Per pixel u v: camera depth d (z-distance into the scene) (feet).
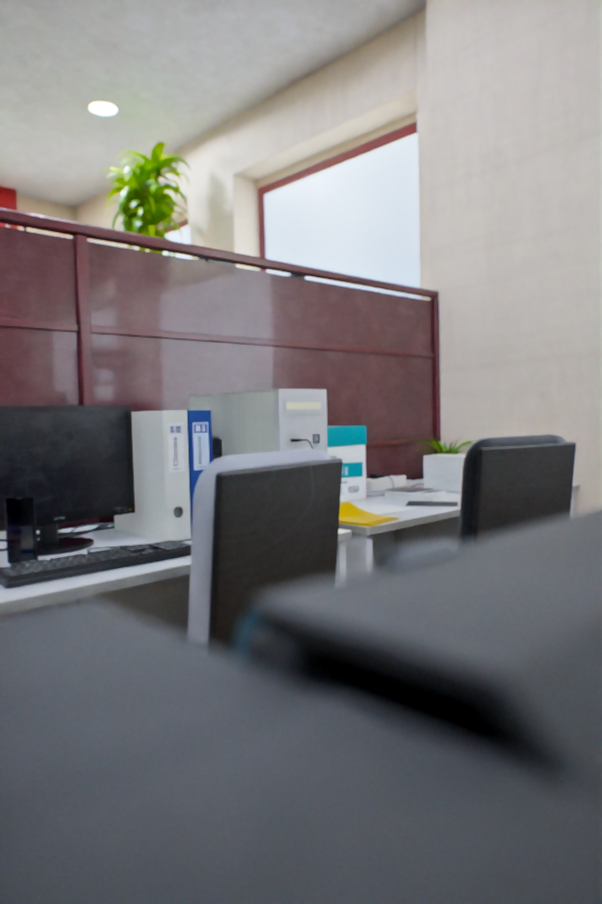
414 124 13.197
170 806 0.636
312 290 9.097
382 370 10.154
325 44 13.021
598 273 9.146
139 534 6.133
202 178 17.143
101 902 0.512
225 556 4.092
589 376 9.308
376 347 10.047
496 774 0.679
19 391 6.411
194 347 7.788
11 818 0.640
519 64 9.829
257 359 8.449
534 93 9.684
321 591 1.101
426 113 12.031
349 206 14.652
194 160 17.361
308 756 0.724
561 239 9.501
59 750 0.770
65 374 6.722
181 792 0.660
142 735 0.802
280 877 0.535
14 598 4.027
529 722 0.711
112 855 0.567
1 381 6.294
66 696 0.921
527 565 1.249
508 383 10.223
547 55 9.514
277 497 4.421
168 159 15.748
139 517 6.117
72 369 6.772
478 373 10.597
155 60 13.450
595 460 9.307
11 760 0.750
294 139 14.576
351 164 14.547
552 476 6.495
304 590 1.109
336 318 9.434
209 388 7.946
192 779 0.683
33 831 0.603
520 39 9.798
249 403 6.060
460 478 8.688
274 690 0.924
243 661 1.038
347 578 1.184
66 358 6.726
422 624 0.916
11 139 17.031
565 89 9.350
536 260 9.791
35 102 15.093
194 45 12.944
